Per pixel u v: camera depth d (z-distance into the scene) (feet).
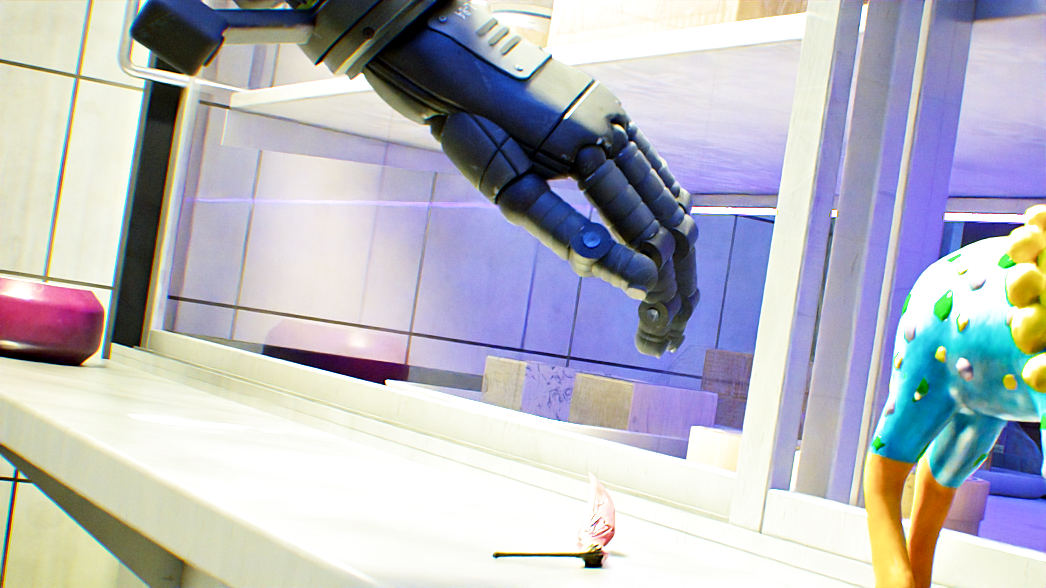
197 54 1.814
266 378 4.358
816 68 2.470
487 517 2.581
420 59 1.955
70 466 2.874
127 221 5.334
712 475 2.674
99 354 5.720
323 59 2.008
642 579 2.152
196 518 2.290
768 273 2.503
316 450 3.265
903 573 1.561
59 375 4.200
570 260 1.959
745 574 2.373
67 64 5.590
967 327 1.503
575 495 2.837
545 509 2.840
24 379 3.868
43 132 5.568
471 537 2.305
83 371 4.514
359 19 1.942
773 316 2.479
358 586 1.823
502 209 1.959
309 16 1.947
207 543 2.240
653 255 1.973
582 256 1.927
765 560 2.388
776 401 2.446
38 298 4.563
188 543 2.305
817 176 2.444
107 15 5.646
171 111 5.347
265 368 4.374
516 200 1.944
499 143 1.947
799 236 2.452
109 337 5.333
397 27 1.950
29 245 5.572
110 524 4.788
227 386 4.337
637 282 1.930
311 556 1.946
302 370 4.158
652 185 2.015
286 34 1.931
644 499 2.792
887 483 1.600
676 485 2.753
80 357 4.710
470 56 1.961
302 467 2.890
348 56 1.967
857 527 2.263
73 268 5.654
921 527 1.682
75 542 5.723
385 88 1.988
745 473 2.485
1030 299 1.399
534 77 1.982
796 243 2.456
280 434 3.504
